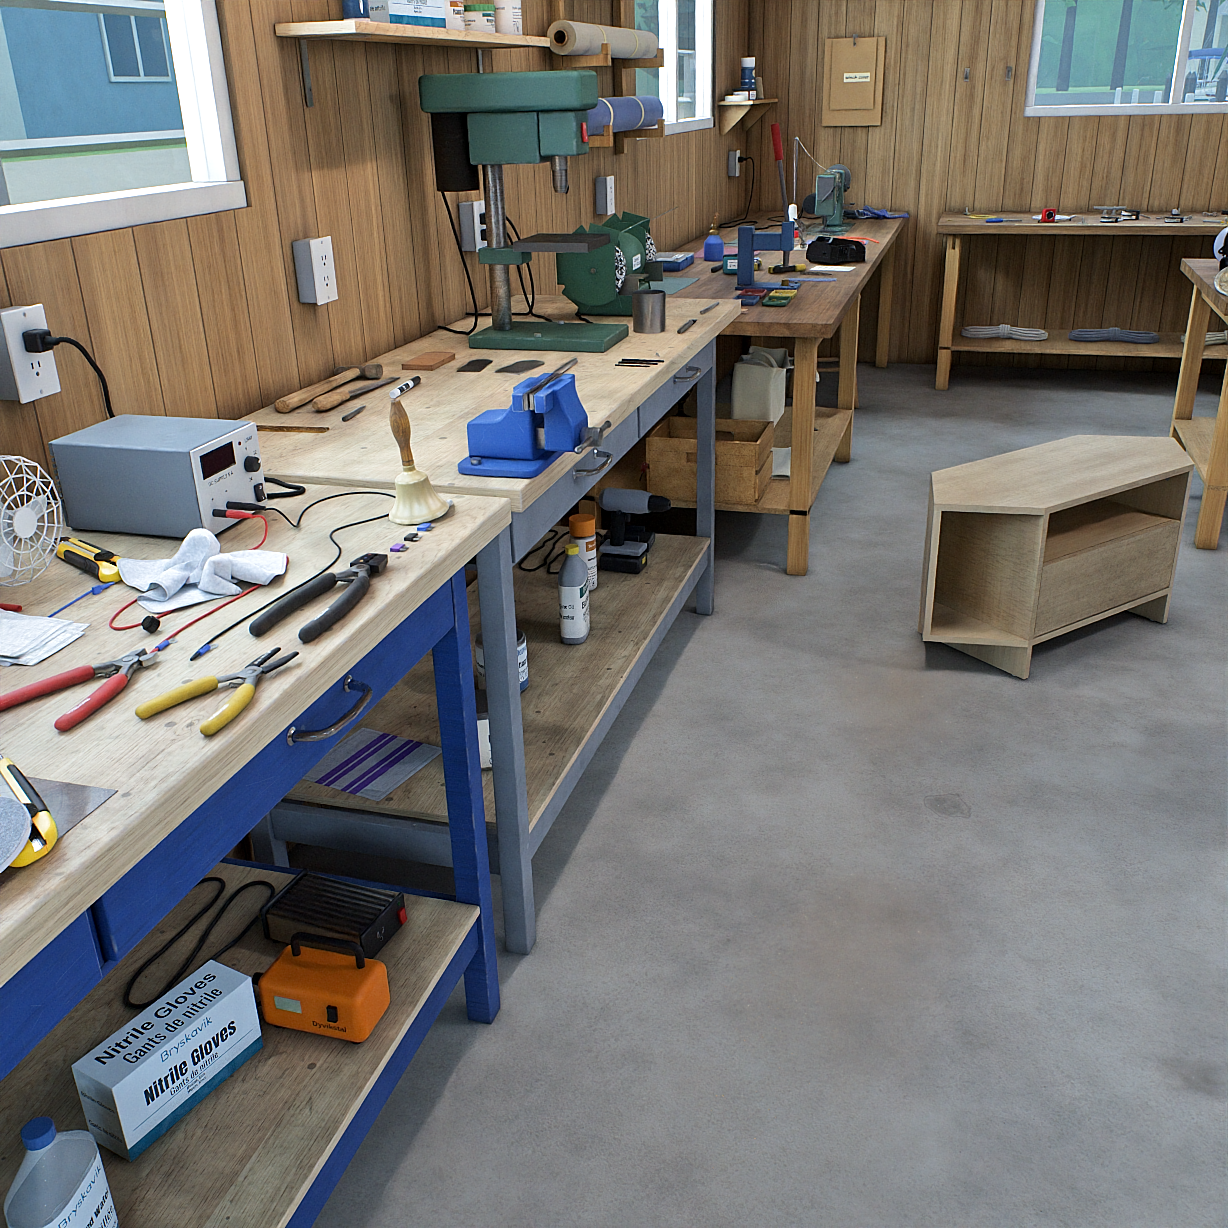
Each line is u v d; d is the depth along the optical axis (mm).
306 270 2287
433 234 2857
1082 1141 1752
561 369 2427
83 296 1758
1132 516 3305
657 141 4692
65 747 1071
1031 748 2782
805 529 3727
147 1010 1526
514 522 1881
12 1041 929
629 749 2822
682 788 2660
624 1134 1784
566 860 2422
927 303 6452
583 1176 1717
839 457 4913
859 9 5988
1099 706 2959
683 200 5181
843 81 6111
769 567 3864
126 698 1156
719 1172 1717
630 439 2490
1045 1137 1760
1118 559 3156
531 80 2457
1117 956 2118
